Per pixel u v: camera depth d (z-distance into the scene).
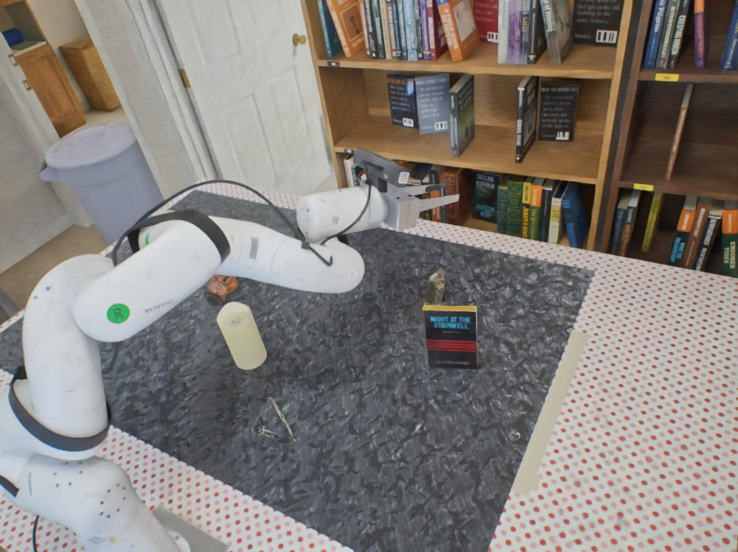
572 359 1.198
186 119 2.658
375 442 1.107
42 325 0.700
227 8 2.696
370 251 1.595
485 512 0.969
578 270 1.410
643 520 0.924
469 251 1.531
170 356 1.379
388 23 1.542
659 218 1.740
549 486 0.990
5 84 3.103
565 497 0.971
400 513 0.989
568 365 1.187
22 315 1.594
